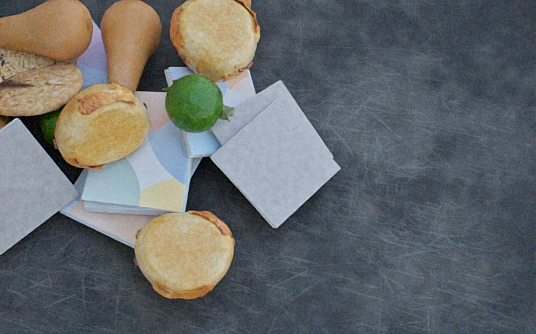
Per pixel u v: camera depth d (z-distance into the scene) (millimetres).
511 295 964
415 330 945
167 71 978
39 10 978
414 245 982
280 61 1066
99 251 965
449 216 997
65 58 986
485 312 956
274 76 1058
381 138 1031
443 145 1031
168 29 1077
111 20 990
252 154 964
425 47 1082
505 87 1064
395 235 986
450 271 972
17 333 927
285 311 947
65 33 966
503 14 1105
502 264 977
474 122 1044
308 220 988
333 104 1046
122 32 983
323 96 1050
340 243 979
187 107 913
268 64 1064
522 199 1009
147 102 990
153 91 1043
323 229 985
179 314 941
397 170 1016
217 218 914
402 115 1044
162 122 977
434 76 1066
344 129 1034
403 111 1046
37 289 946
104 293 947
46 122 953
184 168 951
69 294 945
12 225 938
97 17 1080
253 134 970
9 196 931
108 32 991
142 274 957
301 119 1000
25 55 1020
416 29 1091
